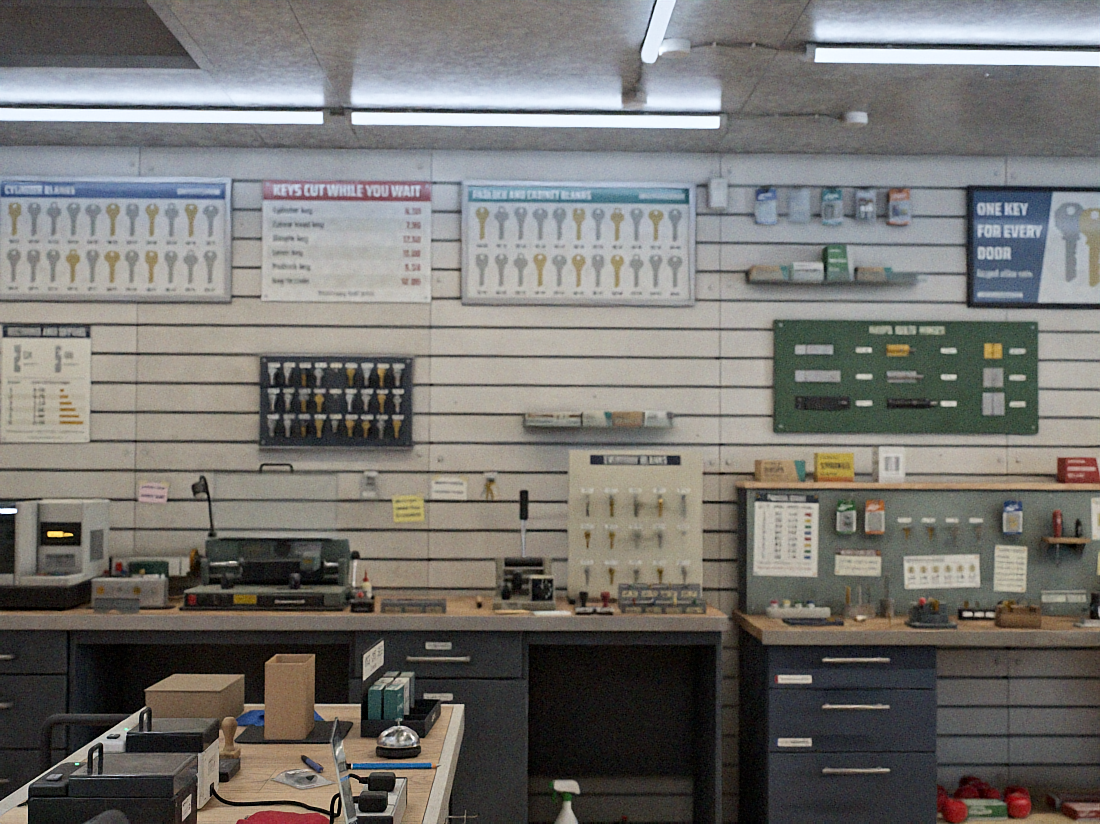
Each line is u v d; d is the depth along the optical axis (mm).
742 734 4636
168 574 4466
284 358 4717
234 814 2110
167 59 3793
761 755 4272
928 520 4583
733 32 3452
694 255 4770
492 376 4753
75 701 4142
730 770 4734
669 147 4715
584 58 3681
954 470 4785
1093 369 4808
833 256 4693
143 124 4431
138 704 4640
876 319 4793
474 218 4759
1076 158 4828
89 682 4276
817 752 4183
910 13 3300
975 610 4429
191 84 3956
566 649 4682
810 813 4167
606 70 3793
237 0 3232
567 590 4739
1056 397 4801
